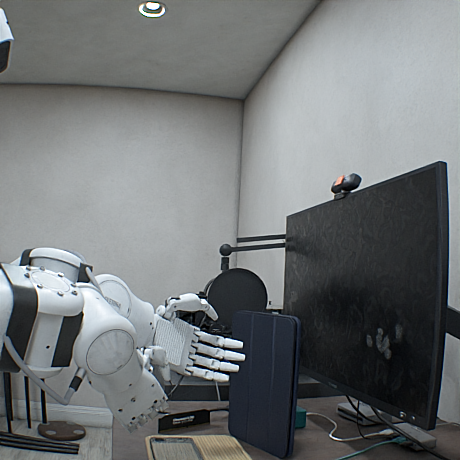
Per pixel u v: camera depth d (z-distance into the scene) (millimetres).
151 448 727
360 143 1584
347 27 1691
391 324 669
